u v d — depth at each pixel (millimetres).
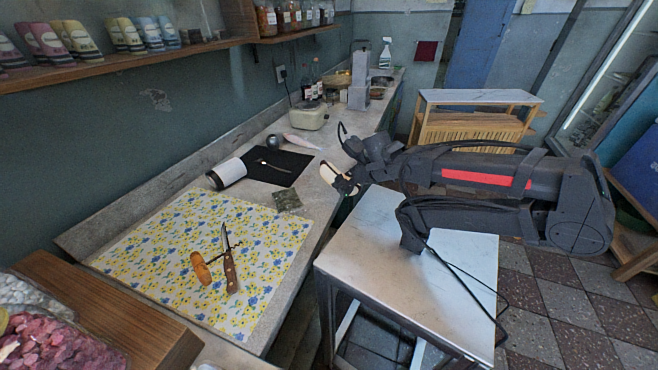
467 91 2069
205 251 613
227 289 511
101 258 602
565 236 295
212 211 733
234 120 1049
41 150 514
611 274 1404
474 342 410
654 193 1273
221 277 552
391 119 1919
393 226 628
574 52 1847
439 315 447
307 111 1134
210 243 633
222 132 997
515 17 2800
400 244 569
